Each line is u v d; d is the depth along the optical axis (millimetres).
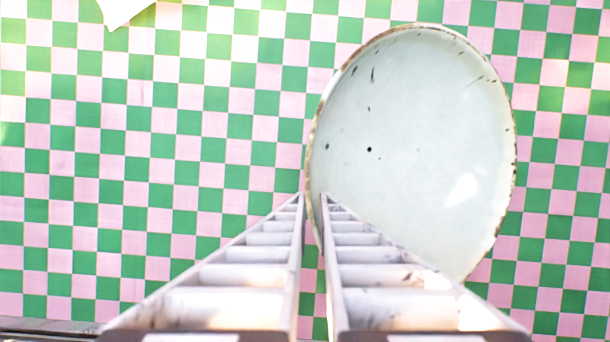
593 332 303
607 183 293
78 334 290
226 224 298
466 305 69
